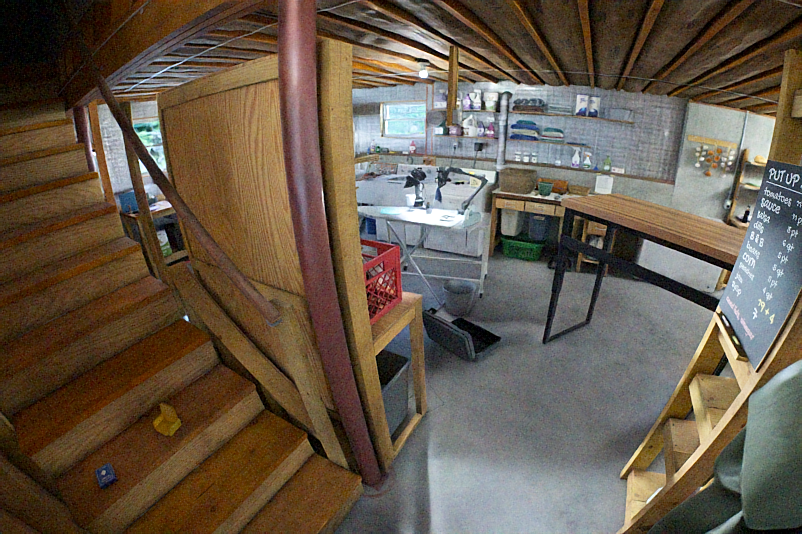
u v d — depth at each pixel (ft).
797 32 2.614
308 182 2.419
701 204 11.441
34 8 3.731
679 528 1.633
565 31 5.036
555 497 4.340
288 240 3.278
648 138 11.582
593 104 11.385
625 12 3.766
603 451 5.138
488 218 10.052
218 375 4.061
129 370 3.069
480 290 10.195
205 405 3.506
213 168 3.349
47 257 3.054
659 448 4.029
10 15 3.251
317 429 3.845
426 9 4.411
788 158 2.226
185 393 3.616
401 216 8.734
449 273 11.906
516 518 4.022
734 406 2.222
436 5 4.290
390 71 10.733
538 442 5.397
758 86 6.164
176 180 3.814
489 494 4.419
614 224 5.750
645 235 5.257
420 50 7.114
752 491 0.896
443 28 5.296
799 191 1.843
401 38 6.302
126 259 3.881
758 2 2.451
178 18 2.123
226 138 3.066
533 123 12.318
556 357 7.710
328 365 3.237
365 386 3.791
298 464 3.996
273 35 5.314
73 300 3.106
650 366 7.304
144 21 2.321
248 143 2.962
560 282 7.346
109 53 2.832
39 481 1.795
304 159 2.331
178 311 4.247
